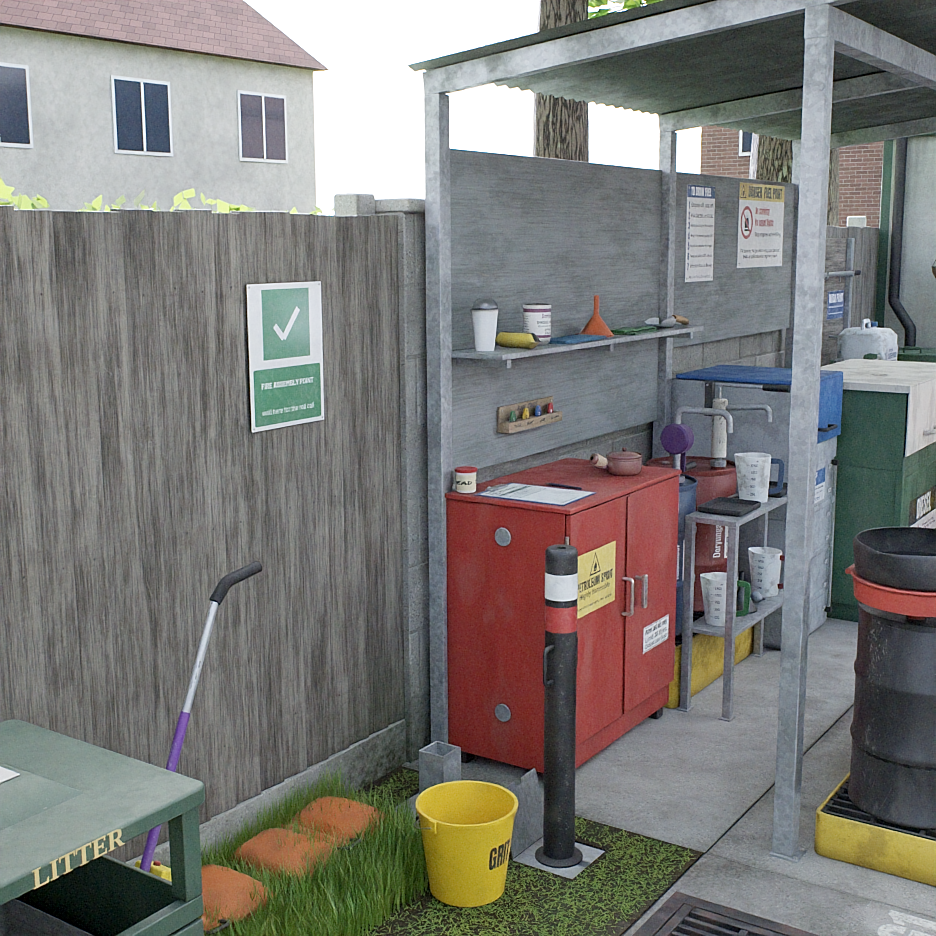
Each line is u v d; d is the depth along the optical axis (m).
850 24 3.201
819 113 3.108
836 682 4.844
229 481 3.332
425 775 3.726
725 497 4.655
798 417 3.256
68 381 2.866
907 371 5.837
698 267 5.514
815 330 3.200
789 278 6.490
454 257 3.951
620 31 3.382
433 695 4.098
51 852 1.647
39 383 2.798
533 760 3.931
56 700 2.922
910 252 7.905
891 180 7.904
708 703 4.634
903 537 3.468
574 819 3.463
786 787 3.432
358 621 3.852
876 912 3.182
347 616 3.812
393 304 3.846
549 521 3.765
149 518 3.107
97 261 2.902
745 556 5.233
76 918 2.071
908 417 5.295
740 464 4.657
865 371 5.845
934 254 7.824
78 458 2.909
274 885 3.149
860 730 3.457
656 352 5.244
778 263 6.331
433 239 3.827
